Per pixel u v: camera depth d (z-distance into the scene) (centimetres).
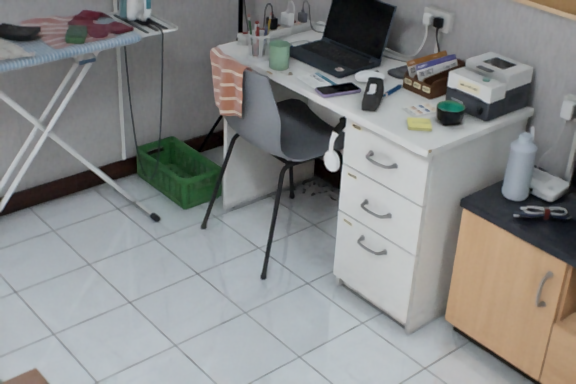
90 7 348.0
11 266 327.4
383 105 290.6
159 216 363.9
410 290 290.8
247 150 363.8
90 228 353.3
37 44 305.4
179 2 375.5
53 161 365.8
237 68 300.4
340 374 282.6
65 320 300.6
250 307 311.8
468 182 287.0
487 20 303.0
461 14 311.1
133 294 315.5
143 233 351.8
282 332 300.2
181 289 319.5
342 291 322.9
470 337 300.2
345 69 313.5
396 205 284.0
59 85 353.0
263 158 372.2
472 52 312.2
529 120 301.2
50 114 355.7
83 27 312.0
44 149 360.5
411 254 285.4
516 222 266.0
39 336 292.5
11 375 275.2
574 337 258.3
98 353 286.3
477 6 304.6
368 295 309.2
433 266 293.9
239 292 319.5
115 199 374.6
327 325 304.7
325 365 286.2
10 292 313.2
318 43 336.7
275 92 361.0
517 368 287.0
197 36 389.4
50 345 288.7
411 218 280.2
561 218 266.7
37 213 361.6
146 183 388.2
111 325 299.3
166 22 336.4
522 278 267.6
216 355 288.1
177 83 392.7
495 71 283.3
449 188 280.7
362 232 301.7
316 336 299.1
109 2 352.8
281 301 315.8
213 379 277.8
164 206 371.3
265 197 382.0
